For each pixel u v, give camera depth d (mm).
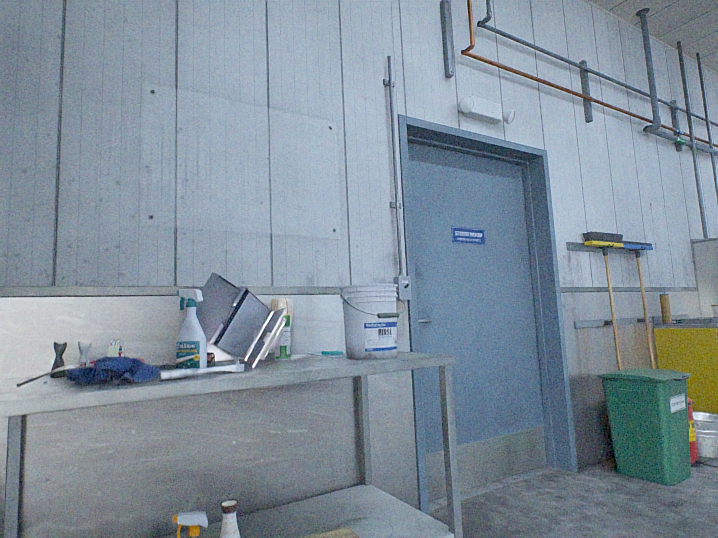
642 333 3542
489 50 2998
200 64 1970
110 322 1673
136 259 1744
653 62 4220
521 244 3173
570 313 3100
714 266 4005
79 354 1610
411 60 2621
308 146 2198
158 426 1712
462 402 2717
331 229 2207
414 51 2643
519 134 3052
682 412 2725
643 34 3884
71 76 1705
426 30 2716
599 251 3350
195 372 1283
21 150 1595
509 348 2983
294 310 2056
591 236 3191
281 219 2078
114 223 1720
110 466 1617
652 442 2668
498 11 3100
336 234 2219
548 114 3252
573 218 3254
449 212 2853
